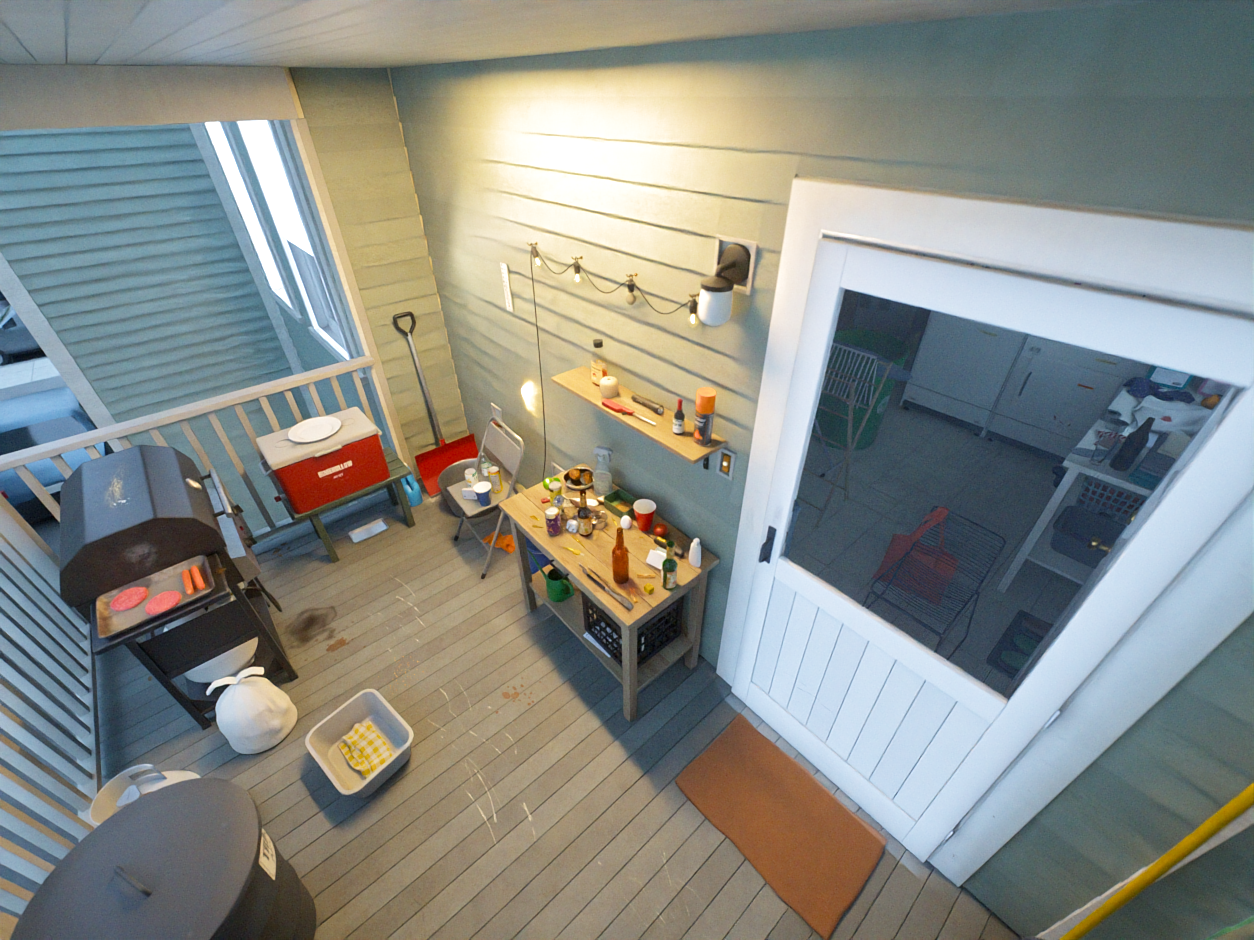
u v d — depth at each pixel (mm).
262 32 1048
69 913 1321
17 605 2217
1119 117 880
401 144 2904
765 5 796
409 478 3544
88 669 2516
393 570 3180
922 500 3659
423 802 2141
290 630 2838
